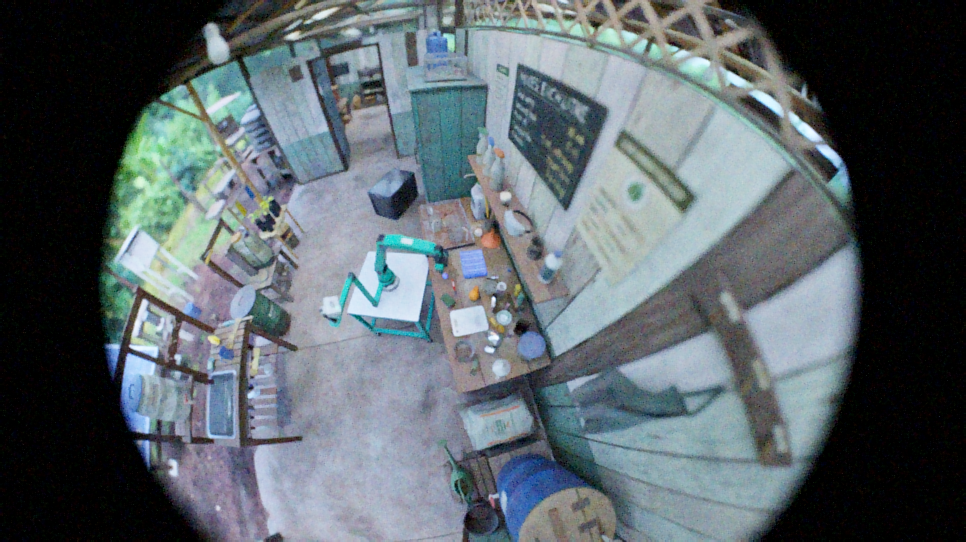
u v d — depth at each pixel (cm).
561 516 60.4
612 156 55.5
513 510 73.5
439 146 156.0
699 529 28.1
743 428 26.0
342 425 166.6
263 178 322.6
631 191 53.1
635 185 51.1
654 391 56.5
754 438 21.6
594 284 81.4
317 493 127.9
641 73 34.9
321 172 338.1
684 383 45.1
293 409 165.6
